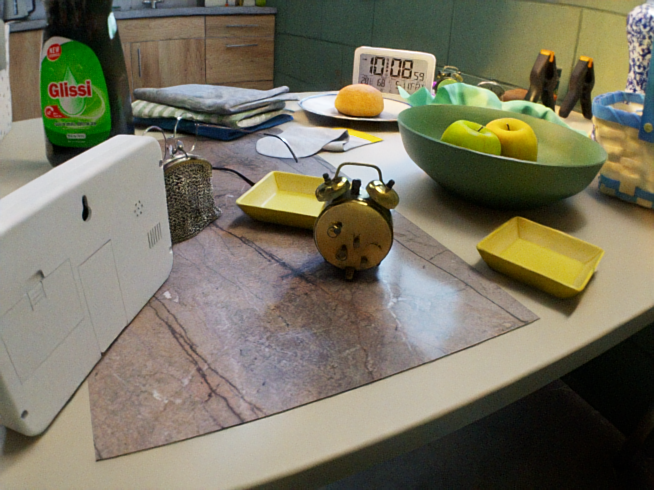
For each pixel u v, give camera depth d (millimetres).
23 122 707
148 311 279
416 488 944
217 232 377
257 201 412
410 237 388
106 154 232
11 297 164
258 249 356
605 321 294
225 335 265
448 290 320
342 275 330
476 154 385
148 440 195
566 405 1164
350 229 314
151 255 283
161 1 2780
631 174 477
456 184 426
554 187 391
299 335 270
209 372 238
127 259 255
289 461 194
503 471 981
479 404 238
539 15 1098
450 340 272
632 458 934
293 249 359
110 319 242
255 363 247
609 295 324
